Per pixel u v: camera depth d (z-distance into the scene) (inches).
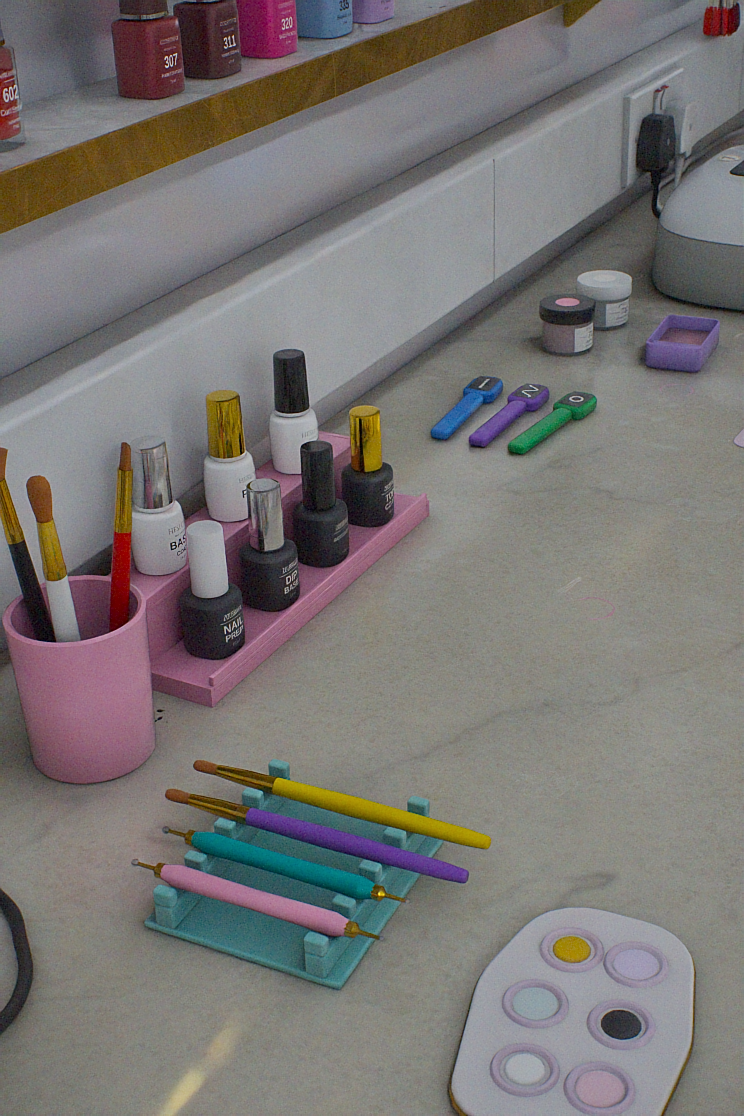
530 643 36.06
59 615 30.04
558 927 27.25
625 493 42.71
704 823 30.06
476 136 52.61
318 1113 24.18
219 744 32.97
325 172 45.01
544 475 43.90
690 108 61.84
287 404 39.42
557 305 51.59
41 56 33.82
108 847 30.09
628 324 54.29
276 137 42.43
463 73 51.28
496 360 51.76
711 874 28.75
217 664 34.87
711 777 31.33
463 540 40.65
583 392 48.02
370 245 44.12
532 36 55.34
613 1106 23.73
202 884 27.56
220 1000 26.39
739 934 27.33
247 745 32.90
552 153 54.01
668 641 35.92
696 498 42.28
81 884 29.16
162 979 26.88
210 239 40.70
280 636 36.22
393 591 38.43
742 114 78.88
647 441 45.66
